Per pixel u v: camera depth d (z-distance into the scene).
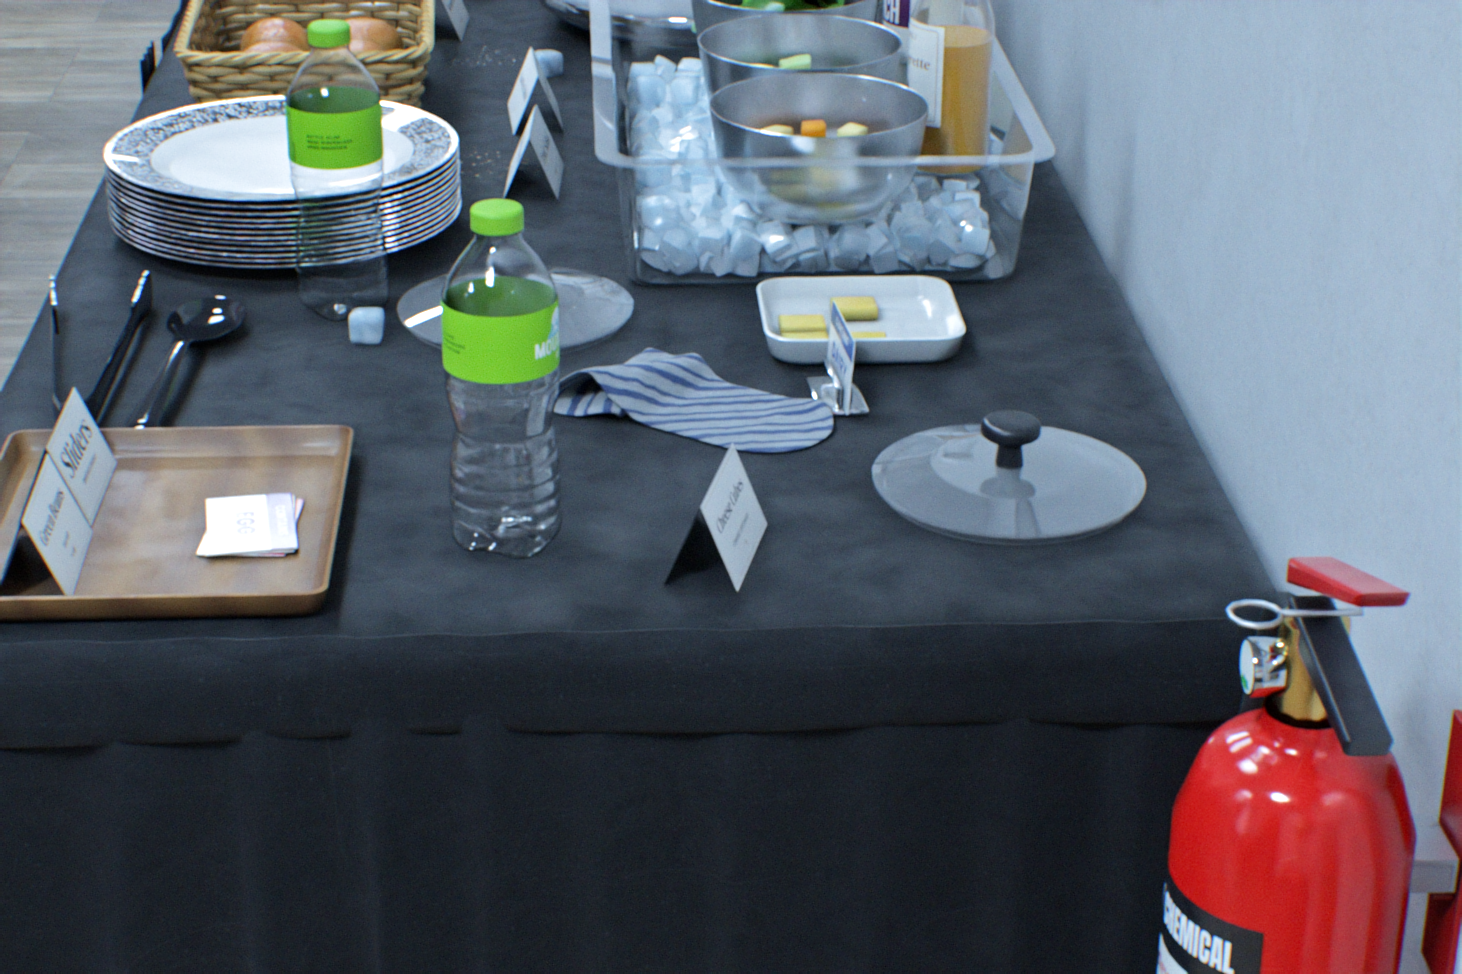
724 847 1.538
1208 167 1.830
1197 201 1.864
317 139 1.836
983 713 1.518
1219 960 1.300
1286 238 1.632
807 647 1.498
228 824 1.522
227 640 1.477
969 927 1.579
